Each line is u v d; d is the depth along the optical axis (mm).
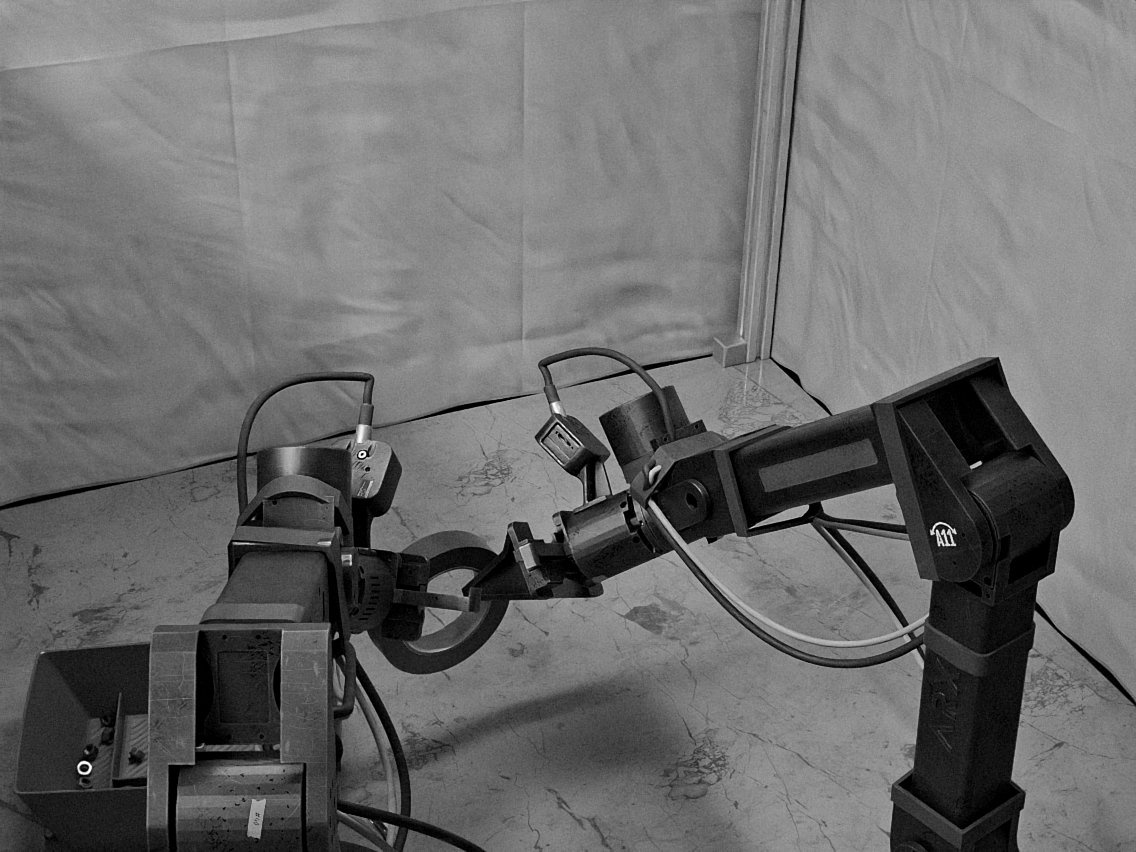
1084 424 1541
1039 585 1653
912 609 1650
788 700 1540
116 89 1589
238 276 1738
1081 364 1527
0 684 1534
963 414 1107
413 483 1807
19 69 1548
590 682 1555
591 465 1376
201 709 871
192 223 1690
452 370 1906
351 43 1663
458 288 1857
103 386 1737
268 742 867
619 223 1896
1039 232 1538
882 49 1702
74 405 1737
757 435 1240
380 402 1878
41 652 1457
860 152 1776
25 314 1669
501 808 1423
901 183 1717
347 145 1716
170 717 840
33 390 1712
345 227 1761
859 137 1771
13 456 1739
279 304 1769
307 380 1209
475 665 1571
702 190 1918
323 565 1032
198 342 1757
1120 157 1422
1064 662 1589
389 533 1734
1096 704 1542
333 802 870
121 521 1741
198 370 1772
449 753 1476
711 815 1421
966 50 1581
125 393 1748
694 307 1995
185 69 1611
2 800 1417
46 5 1528
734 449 1228
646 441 1321
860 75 1743
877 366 1832
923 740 1159
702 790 1445
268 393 1187
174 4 1576
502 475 1822
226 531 1731
